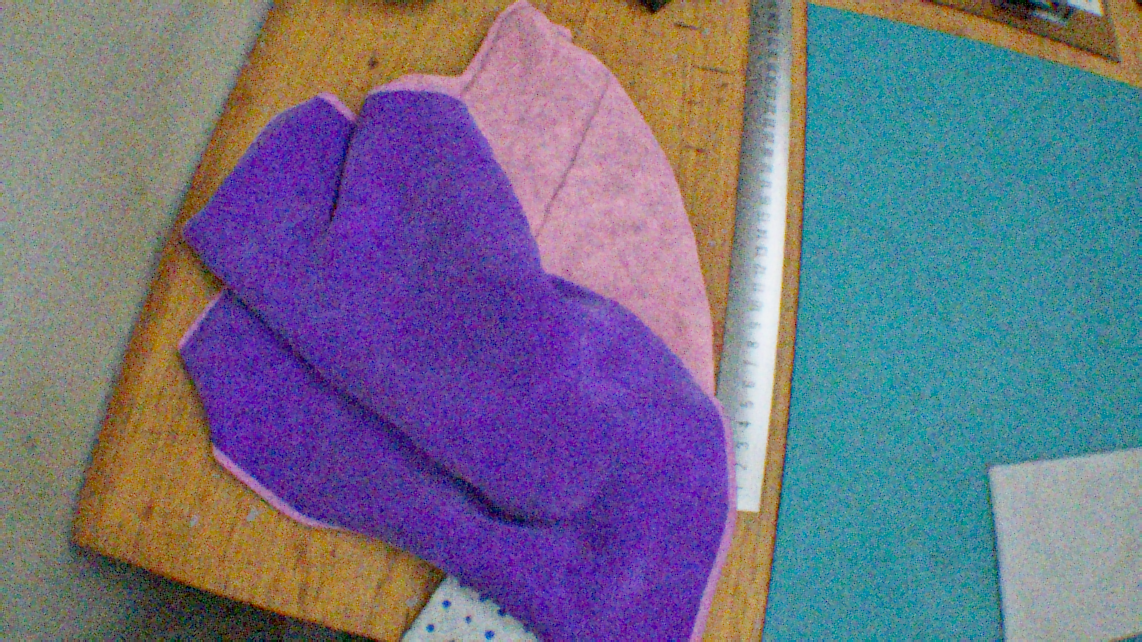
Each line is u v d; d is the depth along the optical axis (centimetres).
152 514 38.5
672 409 35.6
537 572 34.3
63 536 38.3
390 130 43.1
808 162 45.7
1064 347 40.9
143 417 40.6
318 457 38.9
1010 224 44.0
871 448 39.1
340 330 39.5
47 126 33.1
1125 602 34.9
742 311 42.3
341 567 37.6
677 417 35.4
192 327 42.0
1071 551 36.3
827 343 41.4
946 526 37.4
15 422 33.8
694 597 36.0
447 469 37.8
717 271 43.3
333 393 40.1
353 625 36.5
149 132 41.8
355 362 38.7
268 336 41.3
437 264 39.5
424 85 43.7
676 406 35.8
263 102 48.3
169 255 44.4
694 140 46.6
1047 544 36.5
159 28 40.4
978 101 47.5
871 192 44.9
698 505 35.2
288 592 37.1
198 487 39.1
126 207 41.0
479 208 39.9
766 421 40.0
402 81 46.0
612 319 37.6
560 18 50.3
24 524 34.8
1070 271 42.7
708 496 35.3
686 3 50.7
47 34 31.6
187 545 37.9
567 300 36.2
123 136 39.4
